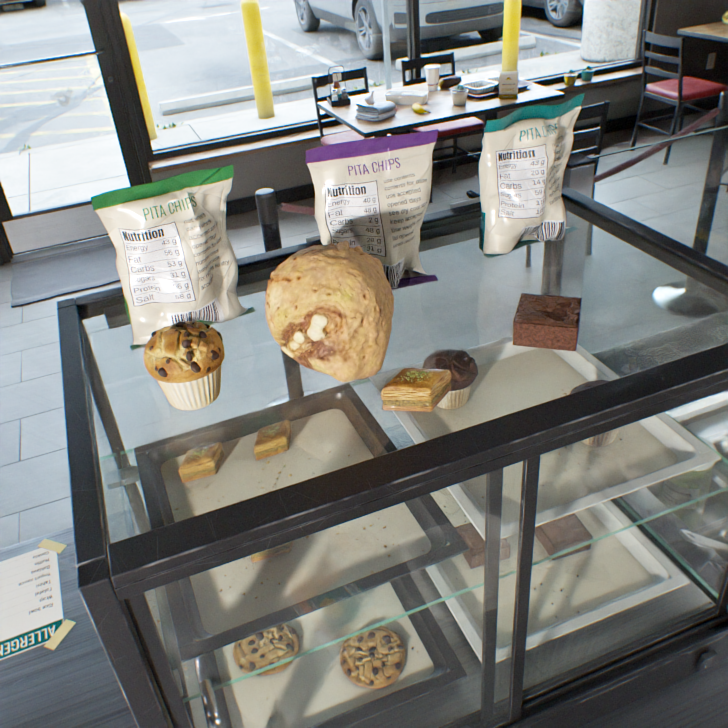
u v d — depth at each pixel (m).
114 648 0.524
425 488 0.562
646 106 5.724
